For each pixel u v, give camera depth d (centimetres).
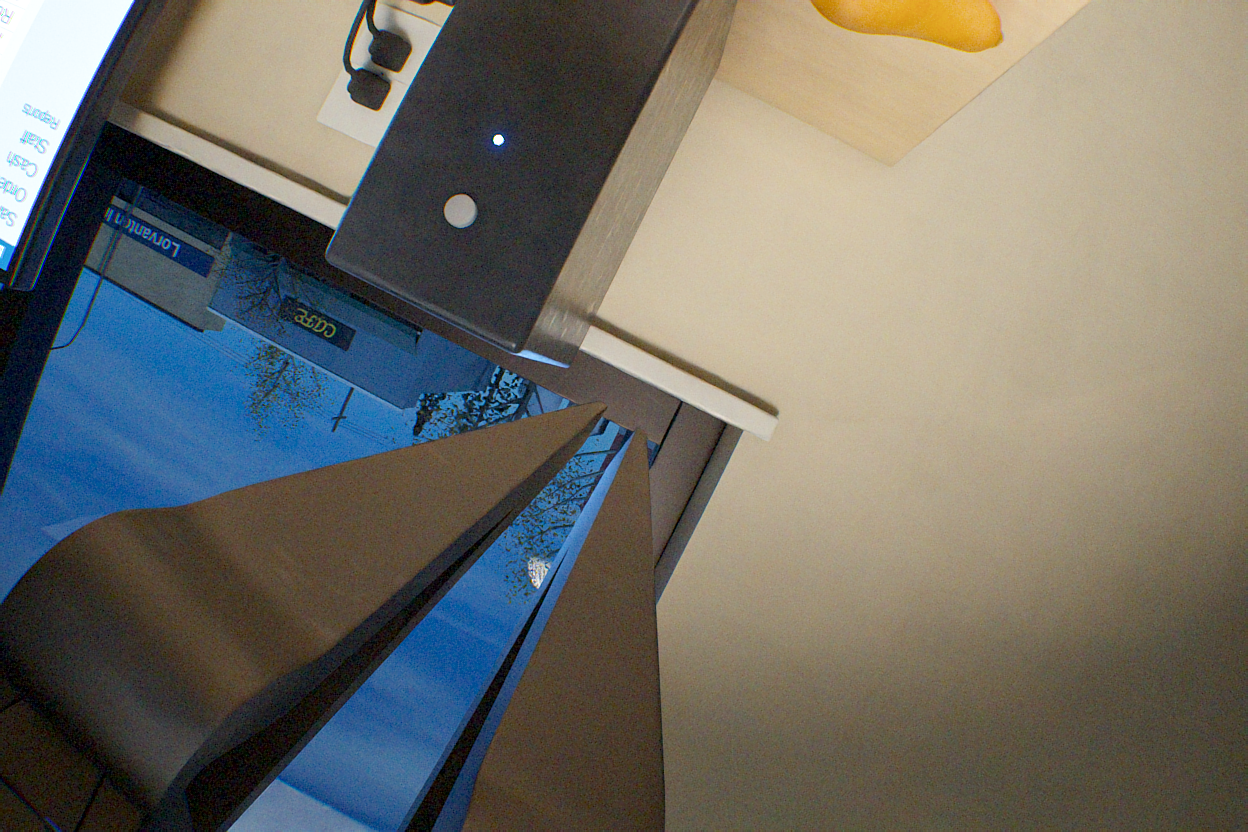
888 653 70.5
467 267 35.4
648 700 8.2
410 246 35.4
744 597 70.7
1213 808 69.9
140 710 5.3
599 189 35.4
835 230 70.1
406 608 9.9
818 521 70.5
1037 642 70.2
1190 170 69.2
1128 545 69.9
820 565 70.5
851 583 70.5
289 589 7.1
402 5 70.7
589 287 50.1
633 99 35.2
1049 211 69.7
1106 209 69.5
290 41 70.9
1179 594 69.8
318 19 70.9
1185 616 69.8
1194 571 69.7
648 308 70.6
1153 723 70.0
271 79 71.0
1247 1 68.7
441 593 10.5
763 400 70.5
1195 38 69.0
